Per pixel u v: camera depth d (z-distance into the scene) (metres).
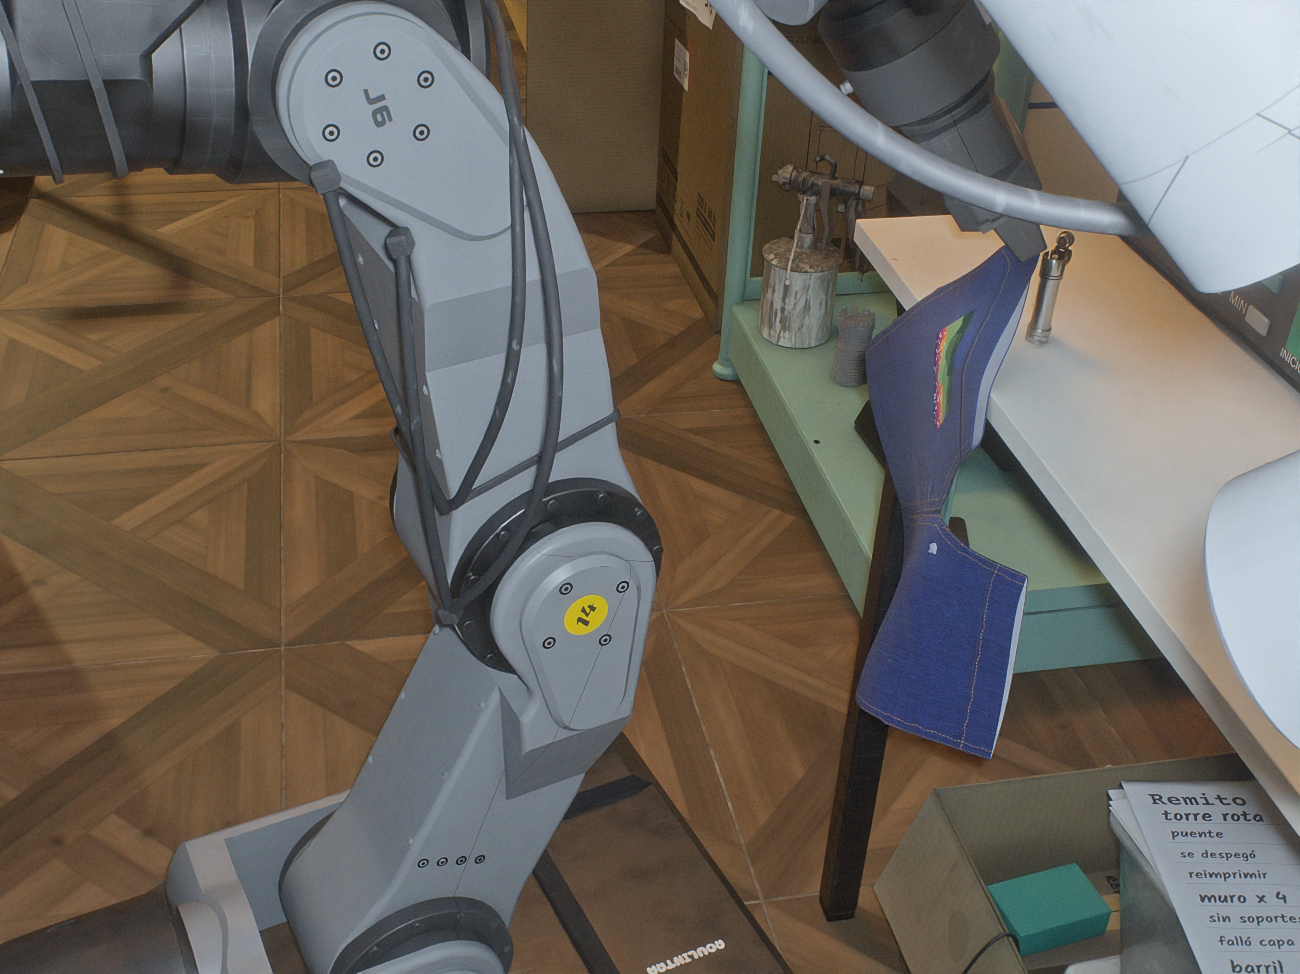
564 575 0.894
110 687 1.746
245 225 2.823
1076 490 0.860
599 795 1.360
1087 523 0.836
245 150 0.710
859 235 1.164
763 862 1.562
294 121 0.686
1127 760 1.711
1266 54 0.224
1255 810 1.179
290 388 2.329
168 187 2.957
